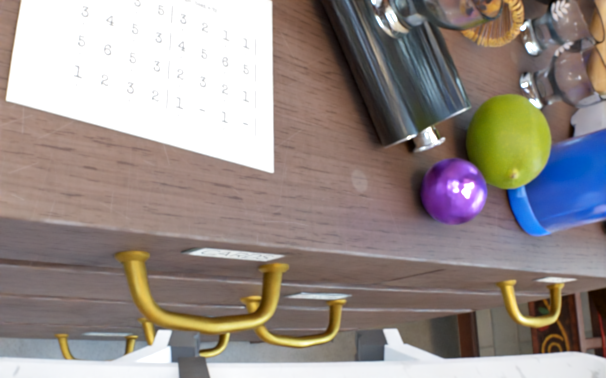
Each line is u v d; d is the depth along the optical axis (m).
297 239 0.386
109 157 0.319
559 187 0.517
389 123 0.430
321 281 0.583
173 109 0.348
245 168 0.373
